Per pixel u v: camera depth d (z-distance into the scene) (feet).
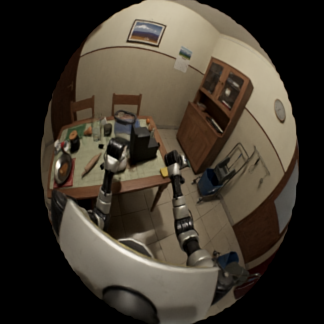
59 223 0.196
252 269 2.382
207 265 0.628
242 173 4.750
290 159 1.503
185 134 7.084
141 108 6.427
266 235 2.604
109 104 5.051
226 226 5.186
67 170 1.453
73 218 0.253
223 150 5.895
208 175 5.932
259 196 3.642
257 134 3.664
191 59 5.148
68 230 0.195
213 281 0.306
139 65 4.373
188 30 3.407
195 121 6.096
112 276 0.212
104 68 3.378
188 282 0.299
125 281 0.225
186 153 7.163
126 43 3.013
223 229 5.002
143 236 3.614
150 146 2.491
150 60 4.419
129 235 3.405
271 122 2.667
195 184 6.319
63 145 1.487
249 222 4.066
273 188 2.767
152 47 3.849
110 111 5.390
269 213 2.800
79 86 2.924
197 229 4.598
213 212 5.530
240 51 2.903
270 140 2.913
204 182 5.230
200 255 0.805
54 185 0.960
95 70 3.082
